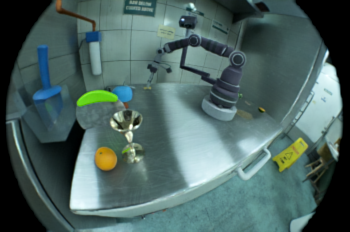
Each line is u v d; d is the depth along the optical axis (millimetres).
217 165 239
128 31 459
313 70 253
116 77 613
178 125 347
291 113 451
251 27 560
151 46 571
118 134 272
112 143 243
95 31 344
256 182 964
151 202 157
